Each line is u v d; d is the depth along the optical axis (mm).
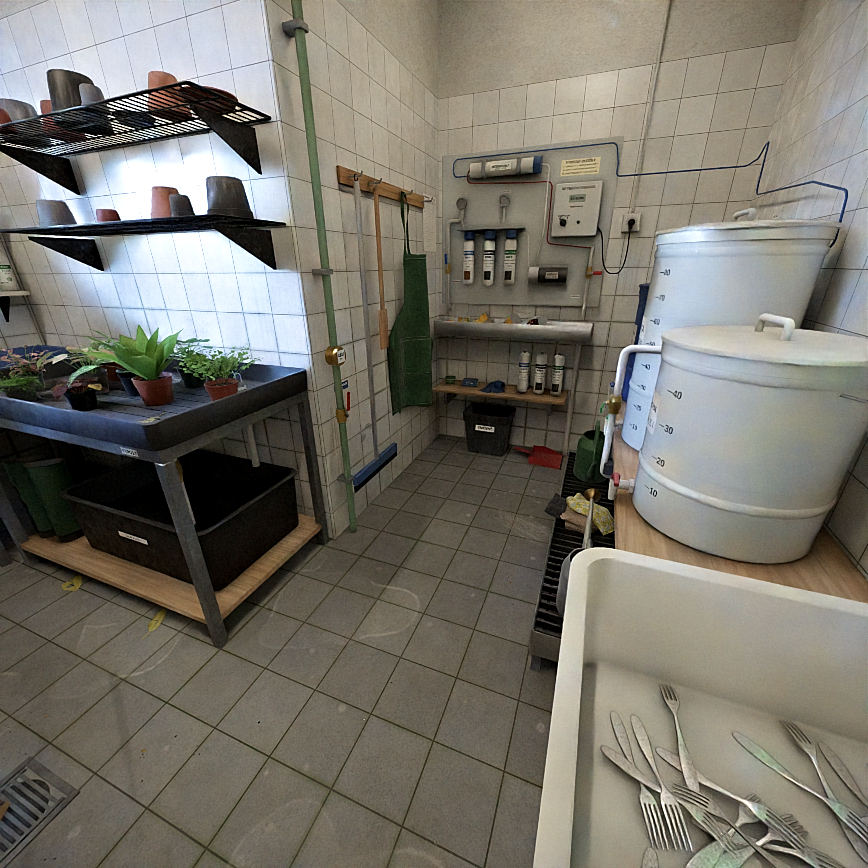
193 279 1657
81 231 1605
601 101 2041
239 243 1323
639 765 545
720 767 542
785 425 763
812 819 491
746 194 1971
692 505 908
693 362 839
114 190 1635
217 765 1064
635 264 2249
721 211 2029
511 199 2336
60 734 1139
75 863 891
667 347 921
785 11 1713
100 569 1582
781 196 1617
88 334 2054
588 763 548
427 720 1164
